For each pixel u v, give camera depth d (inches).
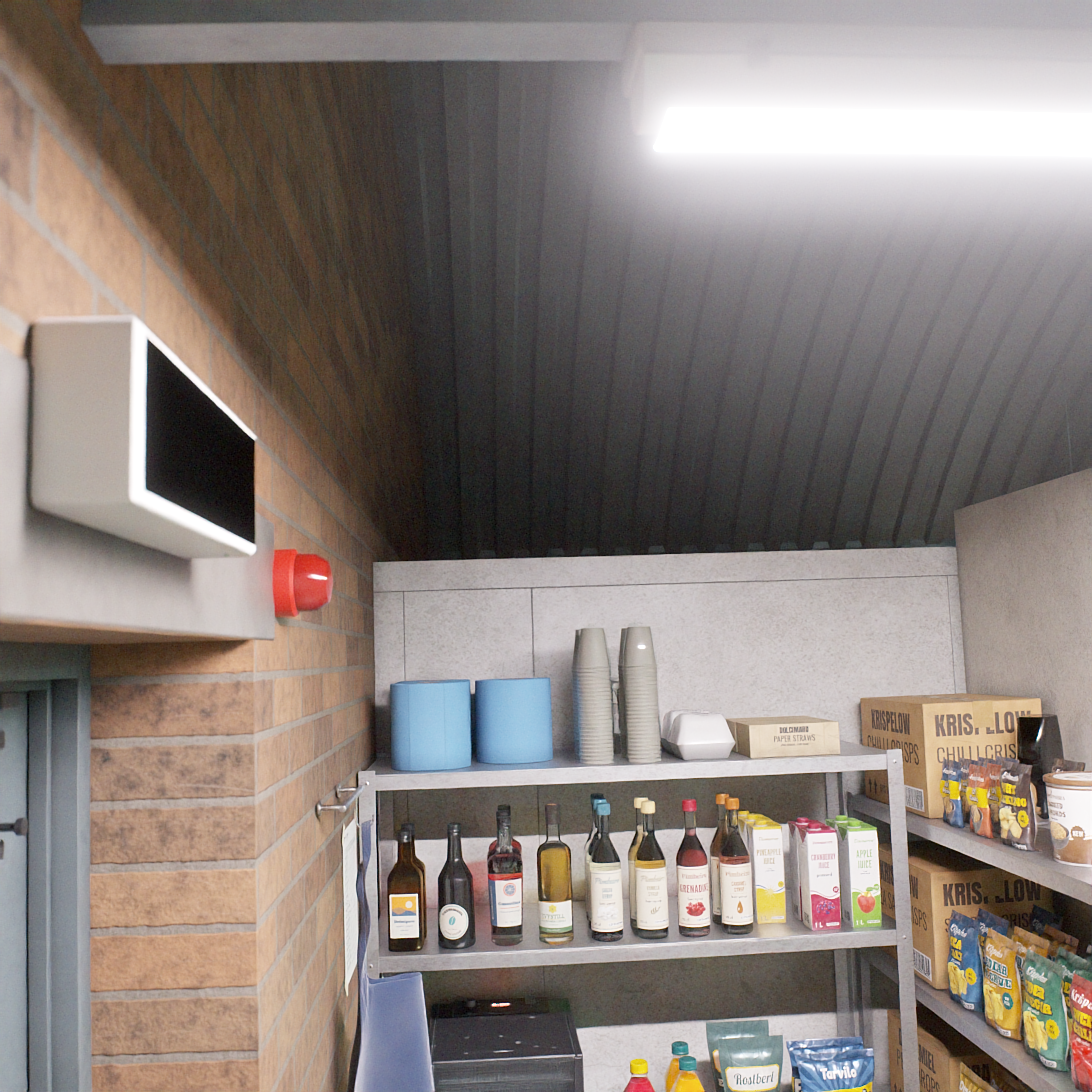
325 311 78.70
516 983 106.06
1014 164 171.95
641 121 30.49
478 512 235.78
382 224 132.80
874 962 103.21
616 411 218.86
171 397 28.01
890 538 248.68
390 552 133.29
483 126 159.81
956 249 190.88
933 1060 94.48
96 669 50.01
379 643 108.92
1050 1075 71.79
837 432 226.63
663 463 231.18
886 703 101.69
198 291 41.80
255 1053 48.55
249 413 51.01
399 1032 71.12
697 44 29.63
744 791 109.50
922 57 30.19
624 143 164.66
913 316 203.40
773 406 220.42
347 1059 78.92
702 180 171.41
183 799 49.60
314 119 74.82
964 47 30.13
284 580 55.00
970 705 94.04
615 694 101.68
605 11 30.10
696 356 208.86
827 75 29.94
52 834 47.57
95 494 25.04
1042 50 30.27
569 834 107.97
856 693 111.30
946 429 229.55
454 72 147.19
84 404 25.25
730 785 109.48
